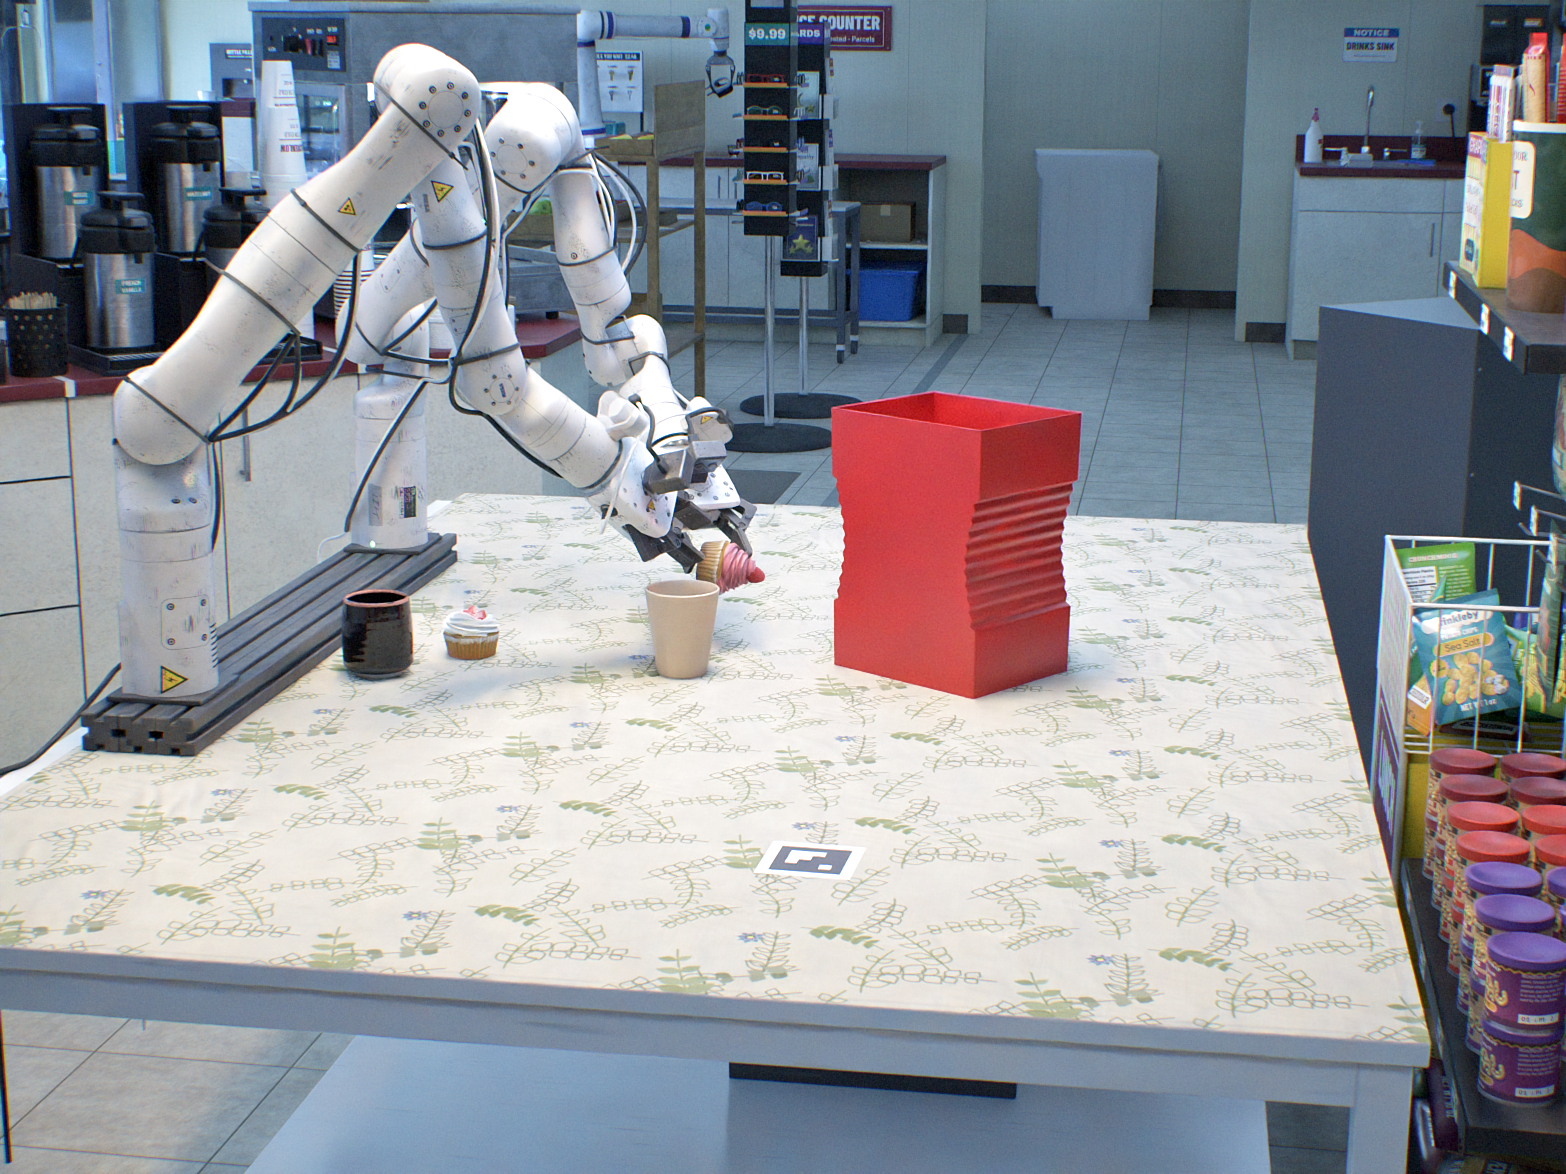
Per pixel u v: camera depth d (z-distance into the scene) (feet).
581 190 9.504
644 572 10.643
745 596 10.216
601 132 37.739
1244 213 39.343
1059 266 42.464
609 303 9.667
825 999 6.009
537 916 6.547
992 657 8.727
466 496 12.302
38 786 7.611
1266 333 39.706
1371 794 12.700
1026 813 7.439
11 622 15.451
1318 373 14.883
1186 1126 9.716
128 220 15.563
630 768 7.852
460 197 8.213
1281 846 7.160
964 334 40.437
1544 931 8.781
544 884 6.790
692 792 7.613
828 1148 9.498
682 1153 9.444
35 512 15.408
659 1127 9.665
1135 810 7.477
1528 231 8.539
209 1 46.197
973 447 8.480
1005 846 7.139
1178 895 6.749
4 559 15.347
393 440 10.263
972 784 7.718
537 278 18.392
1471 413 13.837
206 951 6.279
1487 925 8.824
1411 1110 10.321
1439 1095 10.046
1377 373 14.446
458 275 8.223
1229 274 44.271
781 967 6.210
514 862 6.966
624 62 39.680
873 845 7.138
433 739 8.148
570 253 9.553
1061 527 8.977
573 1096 9.936
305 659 8.941
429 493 17.048
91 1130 11.276
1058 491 8.873
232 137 39.688
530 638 9.490
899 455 8.728
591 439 8.704
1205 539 11.426
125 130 17.026
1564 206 8.441
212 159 16.719
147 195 17.230
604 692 8.737
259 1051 12.158
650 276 29.606
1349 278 37.128
